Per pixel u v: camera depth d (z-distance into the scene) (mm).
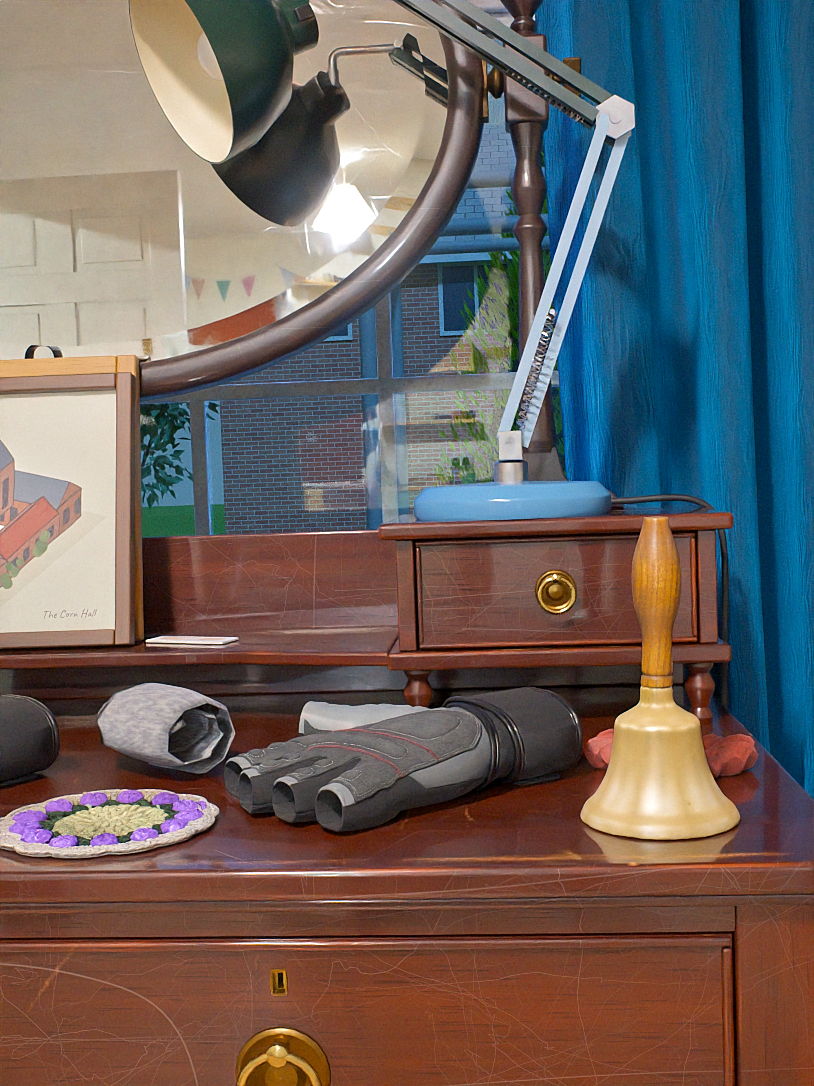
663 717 628
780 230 1099
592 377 1106
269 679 1062
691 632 865
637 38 1131
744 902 574
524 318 1001
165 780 766
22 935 609
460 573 874
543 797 694
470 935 595
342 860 593
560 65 904
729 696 1094
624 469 1079
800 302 1048
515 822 647
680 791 617
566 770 754
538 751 709
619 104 895
